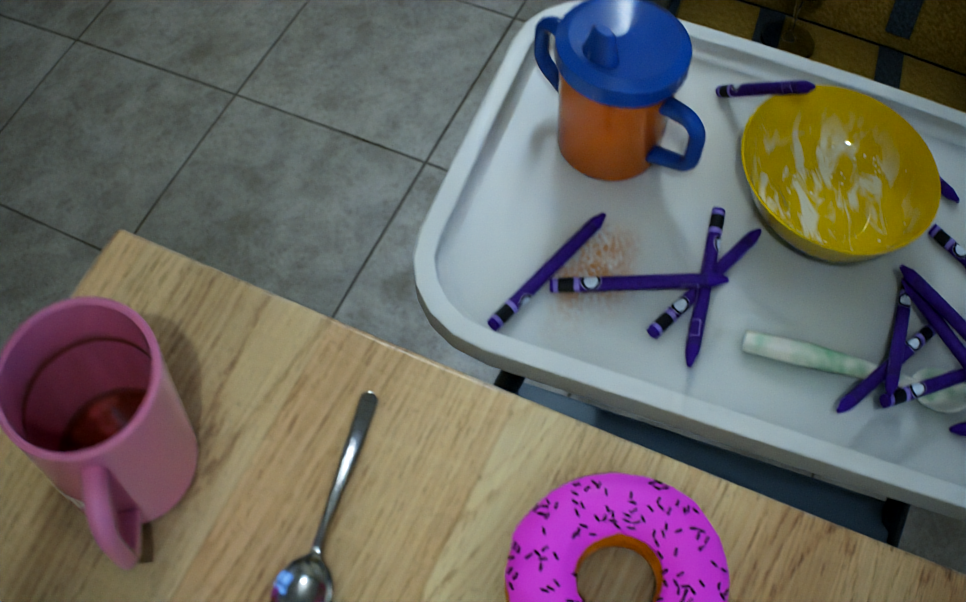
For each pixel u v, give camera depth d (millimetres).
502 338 586
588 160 643
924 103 677
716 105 690
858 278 623
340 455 550
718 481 543
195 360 577
